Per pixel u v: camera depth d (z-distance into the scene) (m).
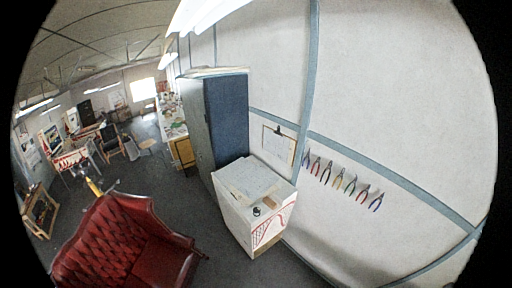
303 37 0.608
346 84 0.542
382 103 0.434
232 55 1.168
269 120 1.076
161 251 0.954
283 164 1.108
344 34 0.442
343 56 0.496
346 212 0.730
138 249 0.900
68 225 0.923
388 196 0.490
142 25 1.536
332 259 0.913
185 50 2.350
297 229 1.223
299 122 0.853
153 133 4.255
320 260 1.054
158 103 4.308
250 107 1.186
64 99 2.612
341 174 0.690
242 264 1.291
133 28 1.493
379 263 0.527
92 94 4.080
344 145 0.652
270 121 1.071
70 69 1.437
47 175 1.312
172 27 0.643
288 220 1.304
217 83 0.930
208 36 1.415
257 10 0.742
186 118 1.771
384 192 0.497
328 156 0.754
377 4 0.253
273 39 0.763
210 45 1.444
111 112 4.938
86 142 1.943
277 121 0.982
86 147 1.909
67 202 1.298
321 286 0.973
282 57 0.771
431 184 0.292
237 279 1.128
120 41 1.796
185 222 1.734
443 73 0.167
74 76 2.150
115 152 3.199
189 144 2.303
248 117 1.233
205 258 1.268
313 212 0.981
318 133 0.766
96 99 4.343
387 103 0.416
